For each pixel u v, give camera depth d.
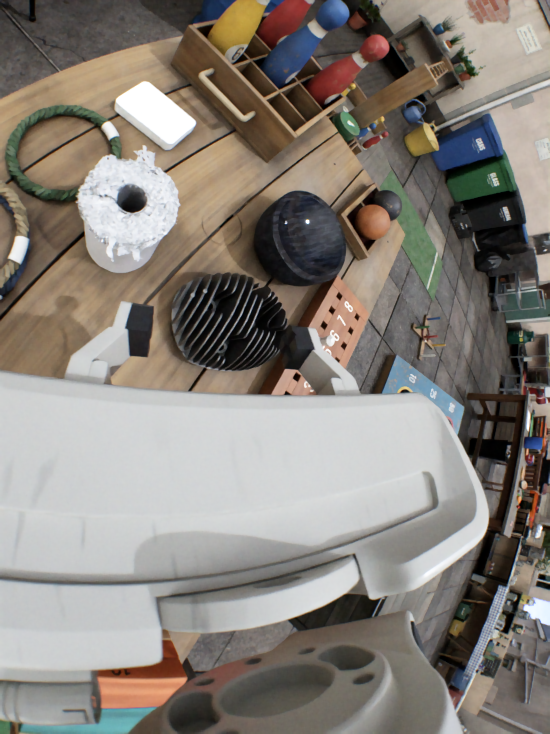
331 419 0.096
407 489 0.089
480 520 0.078
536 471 3.177
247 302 0.334
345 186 0.599
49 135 0.220
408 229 2.362
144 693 0.113
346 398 0.108
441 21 2.101
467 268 3.530
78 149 0.247
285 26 0.357
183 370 0.334
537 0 1.434
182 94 0.343
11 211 0.193
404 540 0.068
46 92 0.207
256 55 0.407
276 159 0.468
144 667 0.133
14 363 0.199
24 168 0.205
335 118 0.692
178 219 0.343
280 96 0.407
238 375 0.387
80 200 0.173
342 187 0.591
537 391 4.034
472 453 3.102
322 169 0.552
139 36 0.854
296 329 0.138
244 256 0.411
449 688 2.308
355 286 0.585
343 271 0.563
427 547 0.063
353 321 0.518
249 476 0.069
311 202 0.419
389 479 0.087
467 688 2.164
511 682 2.739
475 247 4.015
